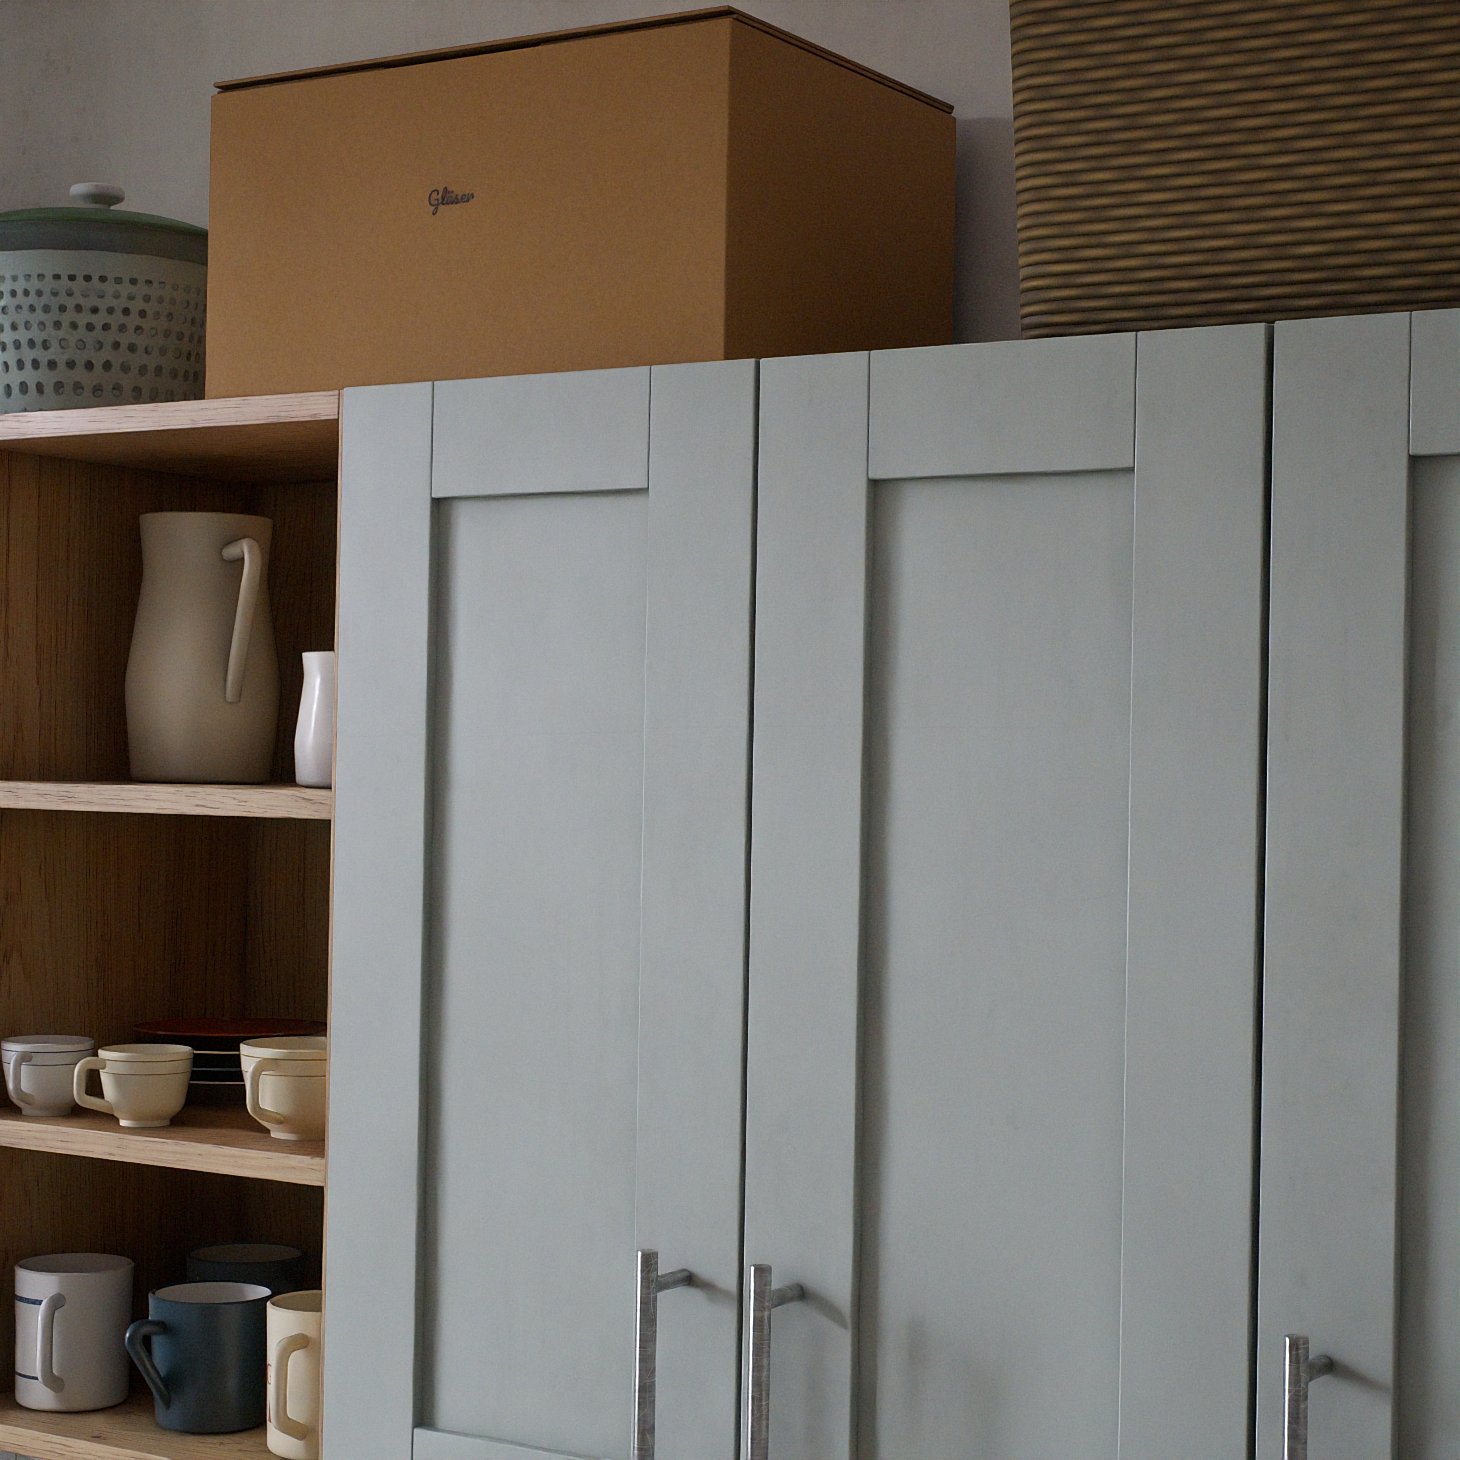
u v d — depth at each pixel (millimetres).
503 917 1646
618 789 1604
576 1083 1616
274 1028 2078
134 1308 2077
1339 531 1368
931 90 1880
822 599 1524
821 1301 1517
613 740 1606
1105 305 1459
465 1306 1655
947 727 1491
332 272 1753
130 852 2069
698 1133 1561
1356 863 1361
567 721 1624
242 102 1796
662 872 1577
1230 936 1395
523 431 1635
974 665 1483
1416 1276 1349
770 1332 1492
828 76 1692
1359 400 1364
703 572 1566
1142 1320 1416
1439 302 1374
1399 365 1354
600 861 1609
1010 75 1848
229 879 2160
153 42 2262
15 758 1971
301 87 1770
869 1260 1510
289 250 1772
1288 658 1381
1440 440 1343
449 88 1706
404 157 1724
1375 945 1355
